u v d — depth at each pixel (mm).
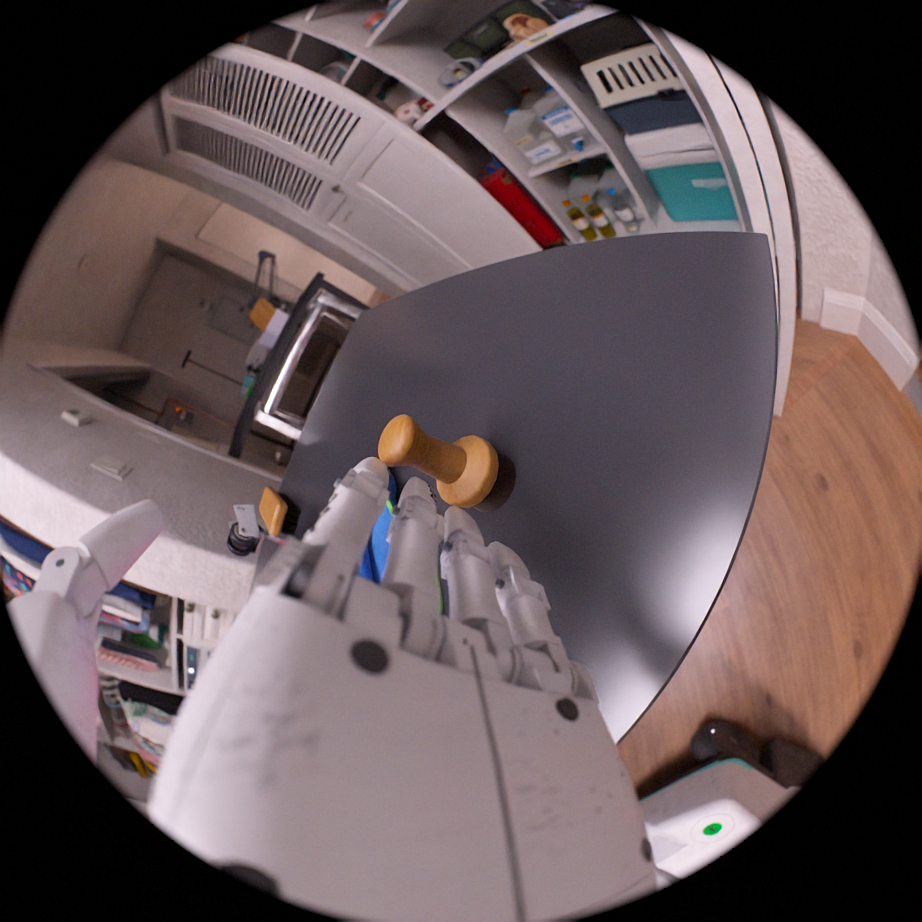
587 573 123
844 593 257
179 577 500
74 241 480
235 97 462
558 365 173
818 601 309
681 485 106
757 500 508
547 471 156
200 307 2358
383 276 1528
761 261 88
